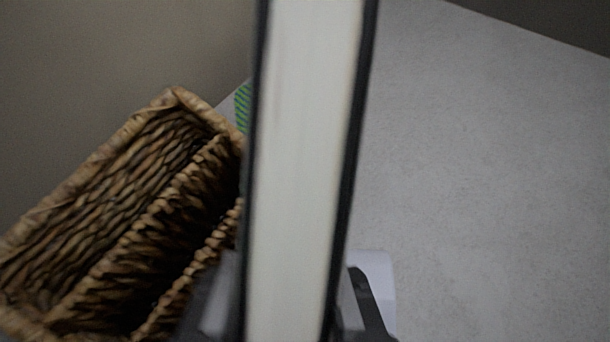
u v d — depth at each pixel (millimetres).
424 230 577
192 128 515
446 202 599
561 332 483
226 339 78
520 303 507
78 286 379
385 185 628
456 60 767
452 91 723
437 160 643
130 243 411
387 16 868
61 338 372
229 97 780
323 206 79
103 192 426
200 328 82
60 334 377
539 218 568
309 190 78
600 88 689
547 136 645
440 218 585
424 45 802
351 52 69
